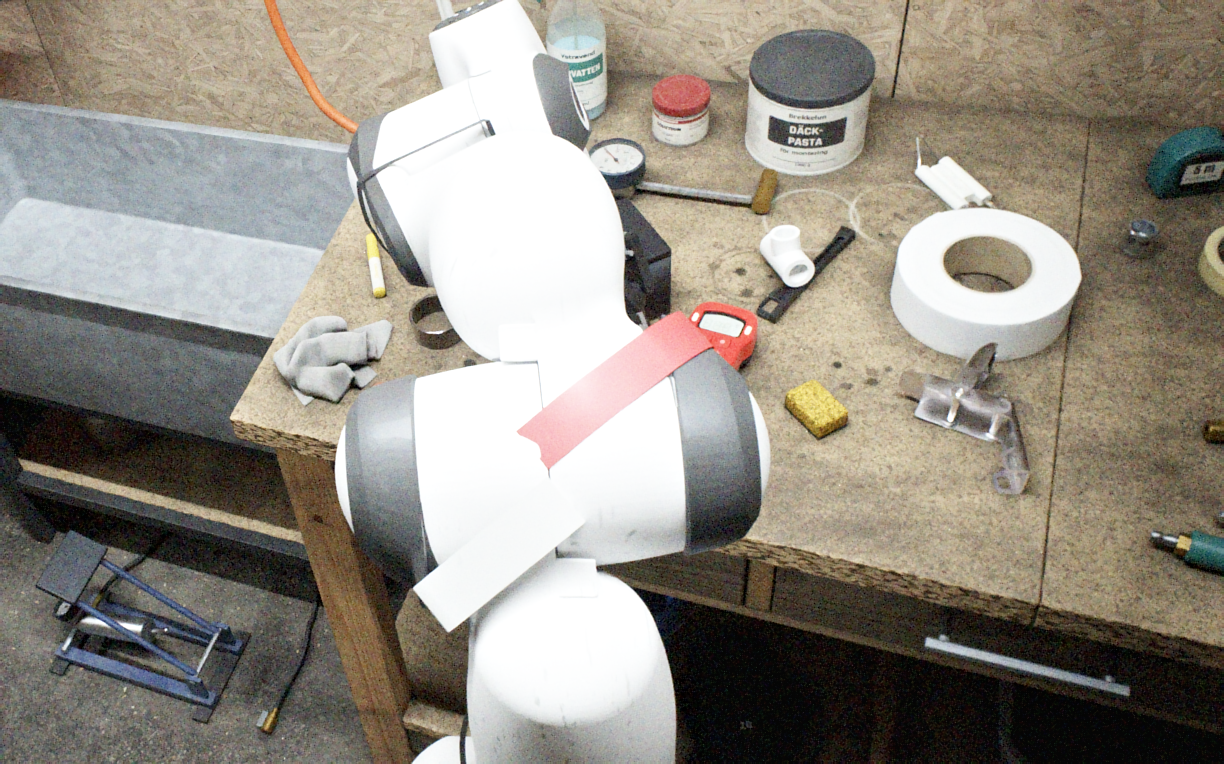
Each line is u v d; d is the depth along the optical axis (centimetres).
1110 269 132.1
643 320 120.7
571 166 74.9
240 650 221.7
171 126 199.6
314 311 148.2
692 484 64.8
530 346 69.2
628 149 150.4
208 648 216.3
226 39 190.6
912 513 118.0
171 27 193.2
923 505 118.3
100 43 201.6
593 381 66.2
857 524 118.2
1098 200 138.3
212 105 201.6
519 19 105.3
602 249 69.5
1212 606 107.5
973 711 172.0
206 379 181.8
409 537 67.5
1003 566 113.1
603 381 66.2
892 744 171.0
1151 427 119.4
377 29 178.3
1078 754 162.2
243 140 194.8
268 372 143.3
